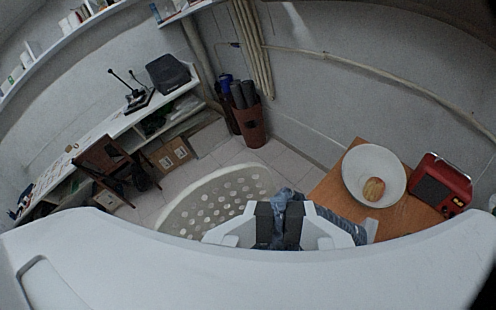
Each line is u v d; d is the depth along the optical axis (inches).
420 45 10.48
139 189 57.42
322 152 46.98
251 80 53.22
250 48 43.50
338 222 4.00
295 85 42.01
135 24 53.29
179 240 1.98
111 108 63.71
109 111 63.76
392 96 19.72
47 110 48.18
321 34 26.20
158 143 69.62
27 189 48.04
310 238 2.38
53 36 38.03
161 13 55.86
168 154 70.75
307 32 28.66
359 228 4.66
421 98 14.23
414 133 17.78
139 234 2.05
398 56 15.11
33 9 26.13
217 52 66.05
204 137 72.54
